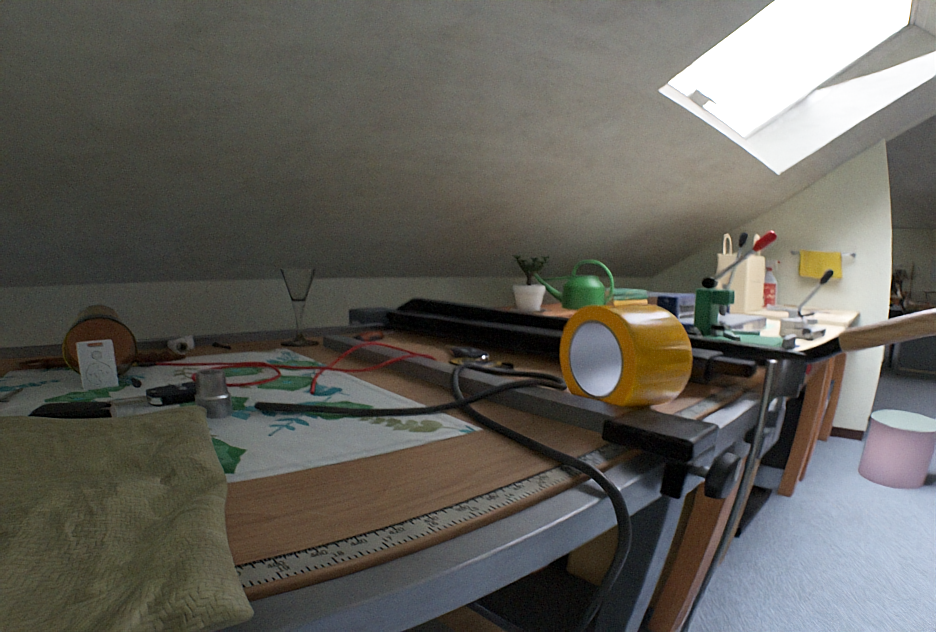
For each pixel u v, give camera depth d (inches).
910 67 52.25
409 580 6.54
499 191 54.43
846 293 80.64
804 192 85.36
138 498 7.49
